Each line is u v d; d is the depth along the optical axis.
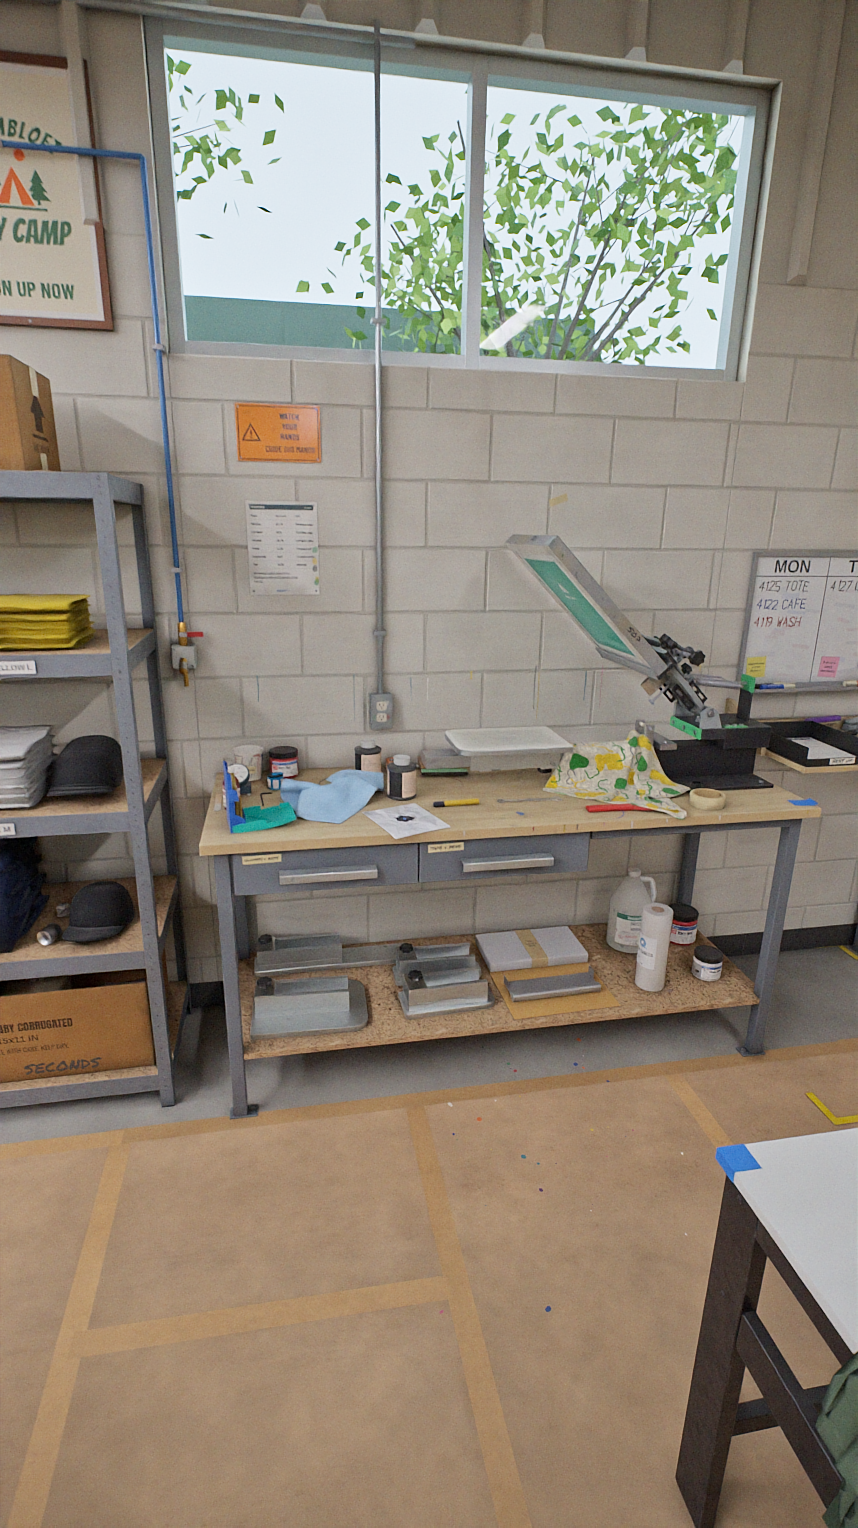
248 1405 1.509
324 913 2.740
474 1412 1.501
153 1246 1.840
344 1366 1.581
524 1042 2.590
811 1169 1.142
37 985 2.385
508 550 2.469
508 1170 2.070
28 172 1.946
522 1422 1.485
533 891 2.871
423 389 2.276
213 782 2.521
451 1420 1.487
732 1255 1.173
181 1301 1.710
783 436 2.518
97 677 2.355
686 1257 1.828
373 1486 1.383
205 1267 1.789
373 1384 1.548
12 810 1.991
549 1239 1.870
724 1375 1.211
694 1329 1.663
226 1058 2.495
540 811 2.195
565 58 2.115
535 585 2.518
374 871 2.028
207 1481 1.388
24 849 2.239
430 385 2.277
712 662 2.719
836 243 2.367
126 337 2.099
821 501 2.611
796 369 2.460
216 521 2.282
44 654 1.843
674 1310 1.703
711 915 3.057
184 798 2.522
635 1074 2.441
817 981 2.963
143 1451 1.432
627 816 2.164
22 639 1.874
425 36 2.027
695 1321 1.679
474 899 2.837
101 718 2.394
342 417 2.259
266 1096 2.330
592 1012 2.395
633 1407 1.513
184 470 2.225
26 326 2.050
